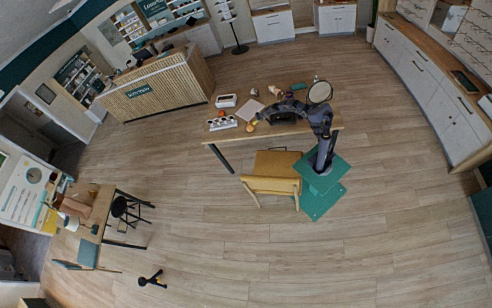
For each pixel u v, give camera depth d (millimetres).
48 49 2670
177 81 2621
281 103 1000
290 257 1514
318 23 3055
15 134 3243
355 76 2441
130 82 2596
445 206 1172
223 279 1564
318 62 2849
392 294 1008
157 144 2910
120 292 1698
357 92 2271
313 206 1696
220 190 2125
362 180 1667
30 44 2248
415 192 1381
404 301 930
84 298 1724
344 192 1661
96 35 3595
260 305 1335
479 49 867
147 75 2484
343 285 1218
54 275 2060
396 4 1791
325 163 1122
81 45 3512
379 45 2401
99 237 1370
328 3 2637
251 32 3712
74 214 1395
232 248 1720
